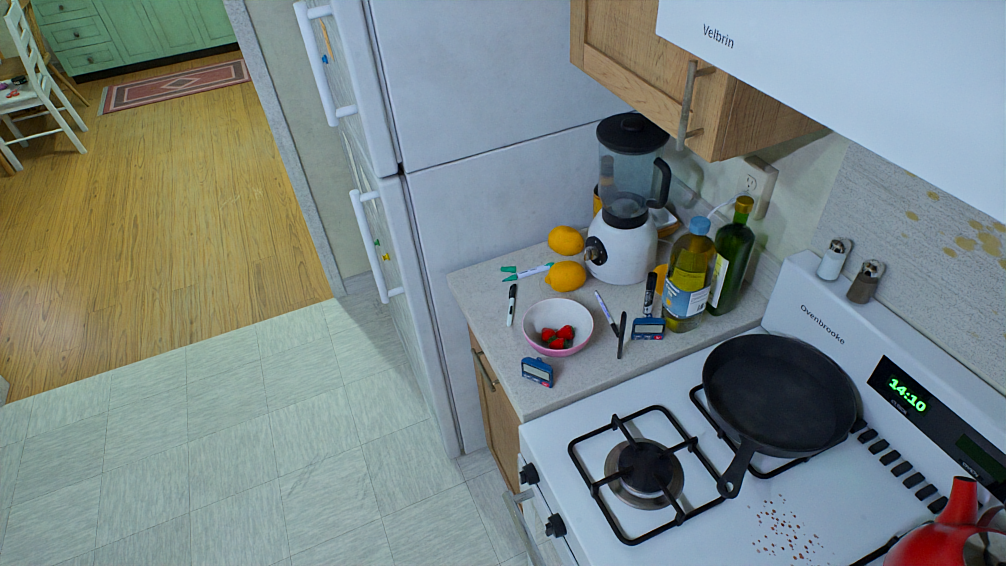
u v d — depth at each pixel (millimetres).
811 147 1070
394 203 1269
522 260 1444
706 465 1013
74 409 2341
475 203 1359
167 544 1906
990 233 820
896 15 450
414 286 1445
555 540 1102
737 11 559
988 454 852
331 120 1133
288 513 1959
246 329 2611
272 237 3105
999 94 386
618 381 1179
